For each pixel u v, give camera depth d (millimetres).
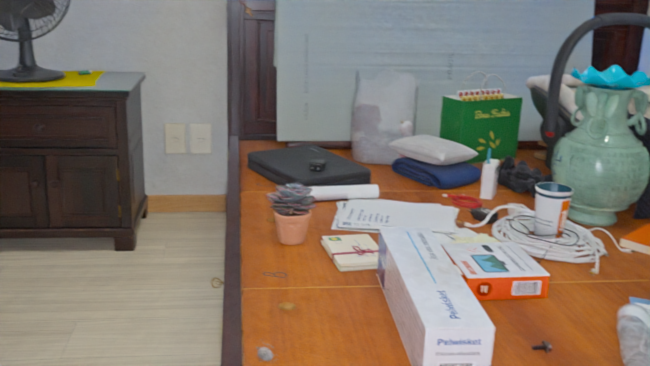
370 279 1472
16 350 1740
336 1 2476
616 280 1510
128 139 2264
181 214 2746
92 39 2555
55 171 2265
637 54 2742
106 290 2080
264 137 2658
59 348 1756
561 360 1182
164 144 2700
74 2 2510
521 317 1328
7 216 2294
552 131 2132
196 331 1862
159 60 2605
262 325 1264
